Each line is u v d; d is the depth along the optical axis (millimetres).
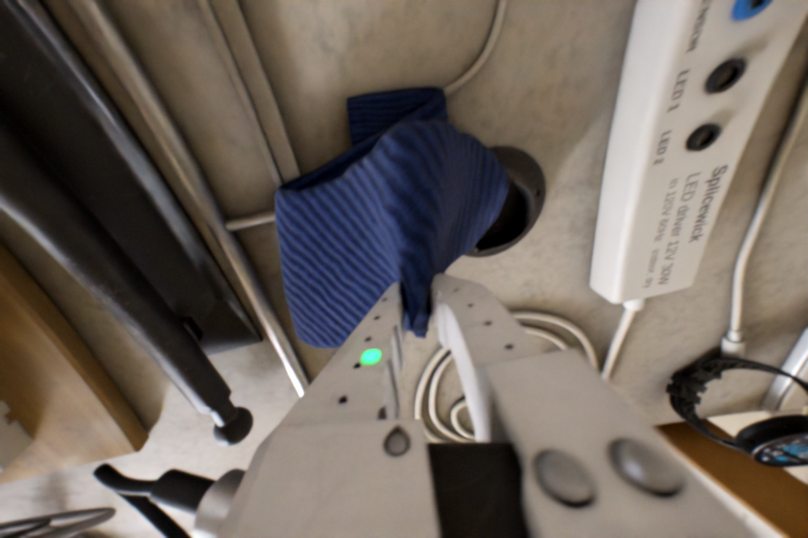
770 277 235
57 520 210
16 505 246
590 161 178
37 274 171
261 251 178
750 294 241
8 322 168
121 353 199
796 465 238
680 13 132
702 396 295
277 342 198
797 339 269
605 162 179
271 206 167
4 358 177
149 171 150
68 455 215
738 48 140
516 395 53
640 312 239
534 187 178
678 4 131
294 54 138
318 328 157
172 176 155
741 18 133
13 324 169
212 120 146
